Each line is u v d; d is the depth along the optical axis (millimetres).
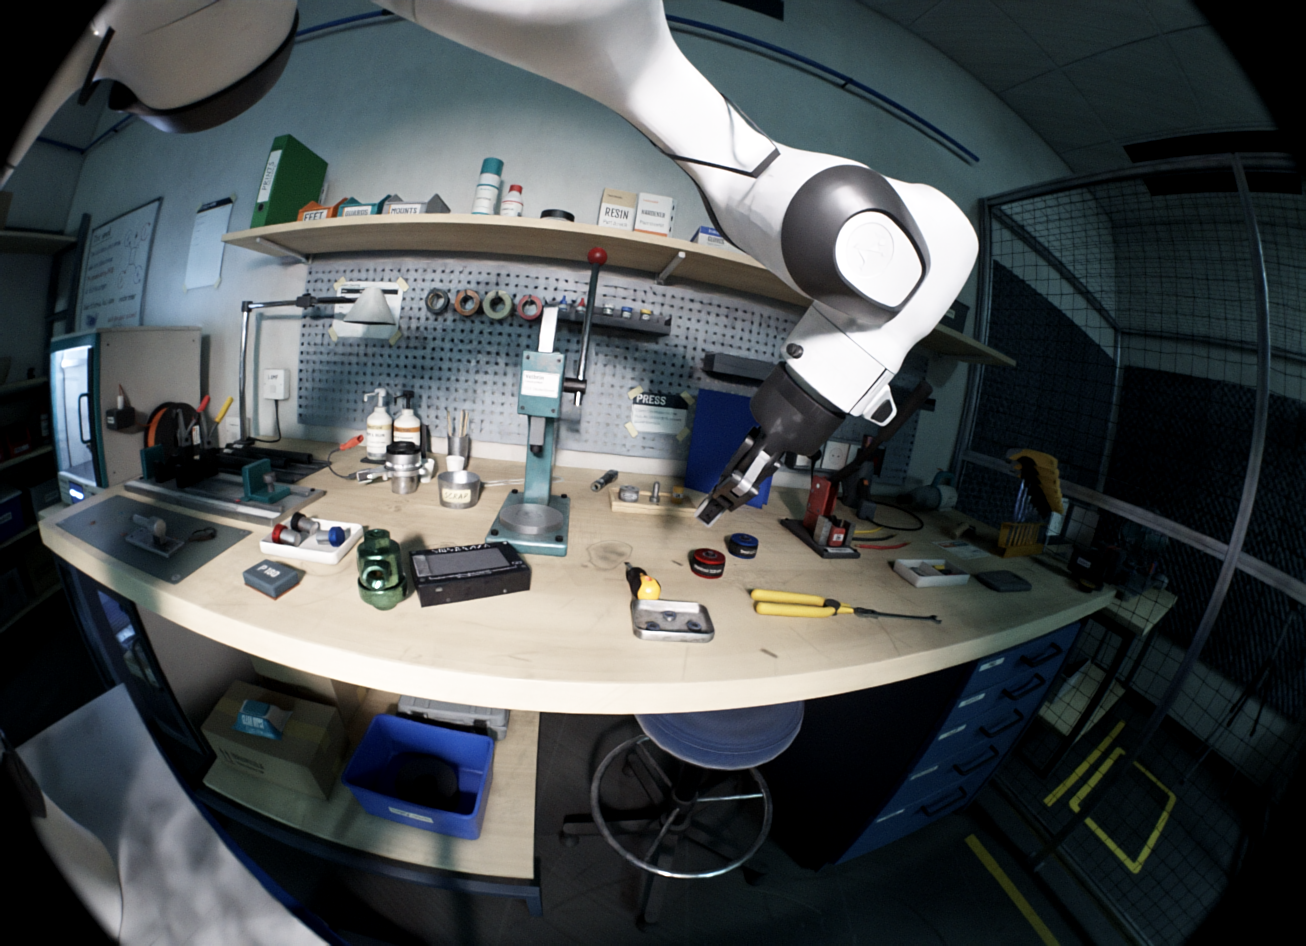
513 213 738
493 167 739
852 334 261
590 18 109
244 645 268
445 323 920
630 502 822
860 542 798
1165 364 1093
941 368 1223
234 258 739
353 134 735
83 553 185
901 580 625
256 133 628
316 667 288
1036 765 918
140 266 593
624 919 594
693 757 556
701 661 387
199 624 252
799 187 183
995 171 1066
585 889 666
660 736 586
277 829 425
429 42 688
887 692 700
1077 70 511
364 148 759
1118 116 550
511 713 1022
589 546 622
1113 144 722
